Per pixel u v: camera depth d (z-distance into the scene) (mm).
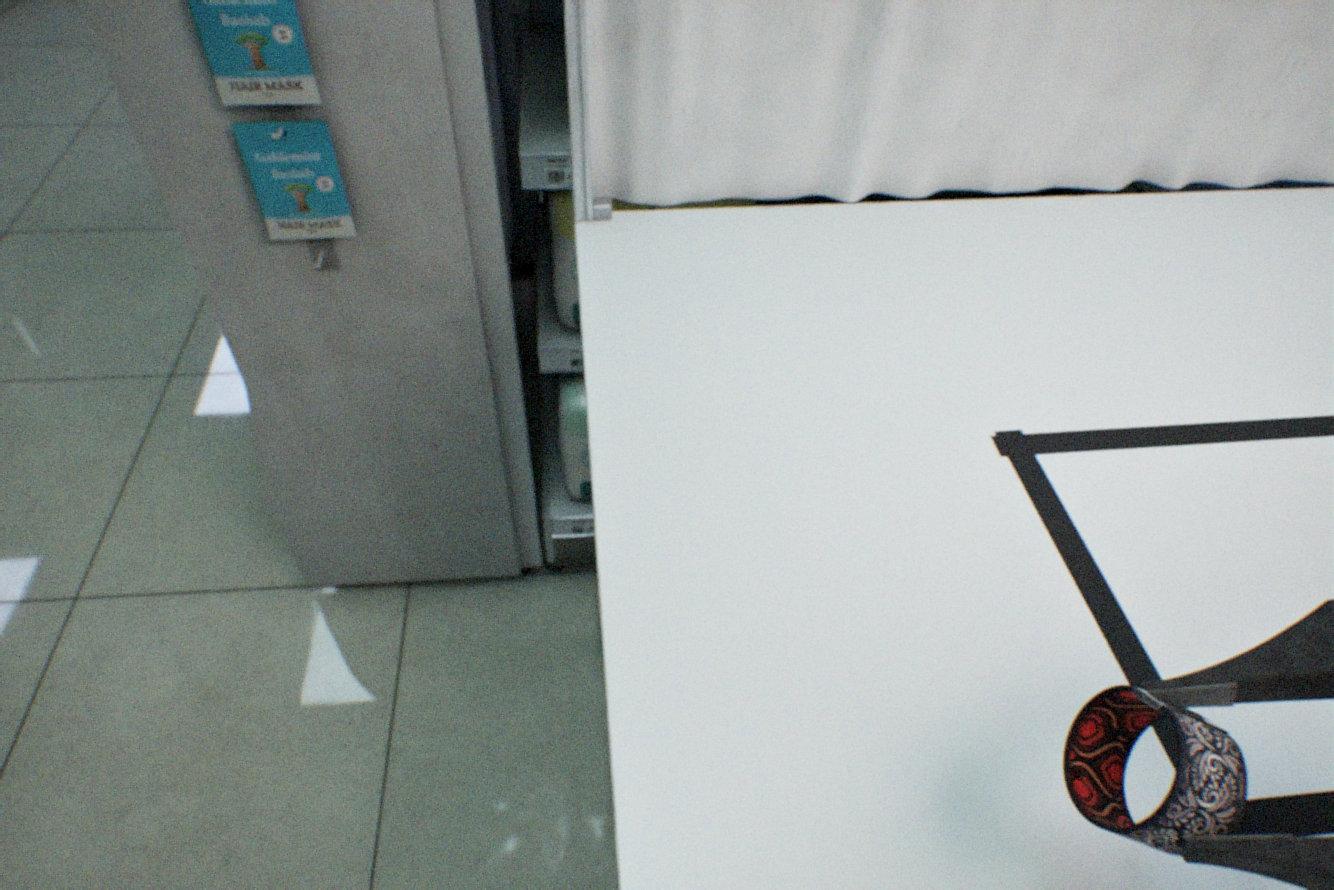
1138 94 922
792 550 647
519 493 1476
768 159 937
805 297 853
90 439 1855
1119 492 694
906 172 960
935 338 816
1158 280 886
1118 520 674
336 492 1410
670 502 676
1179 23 868
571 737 1437
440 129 976
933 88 891
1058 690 576
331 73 921
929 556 647
